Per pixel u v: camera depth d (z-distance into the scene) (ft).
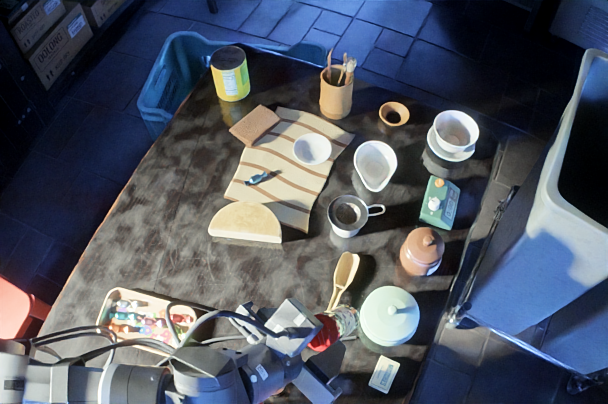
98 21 6.597
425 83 6.672
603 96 3.601
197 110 3.565
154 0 7.295
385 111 3.517
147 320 3.007
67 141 6.377
